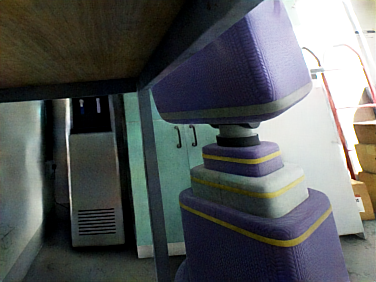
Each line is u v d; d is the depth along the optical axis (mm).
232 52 495
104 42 303
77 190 1170
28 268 969
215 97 547
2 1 178
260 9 542
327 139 1032
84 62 405
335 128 1005
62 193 1496
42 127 1399
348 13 1744
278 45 511
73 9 204
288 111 1075
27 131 1149
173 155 1051
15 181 951
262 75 459
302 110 1073
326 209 511
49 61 378
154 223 512
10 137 952
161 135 1078
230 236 504
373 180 1146
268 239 433
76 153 1219
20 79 515
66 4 193
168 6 212
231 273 494
